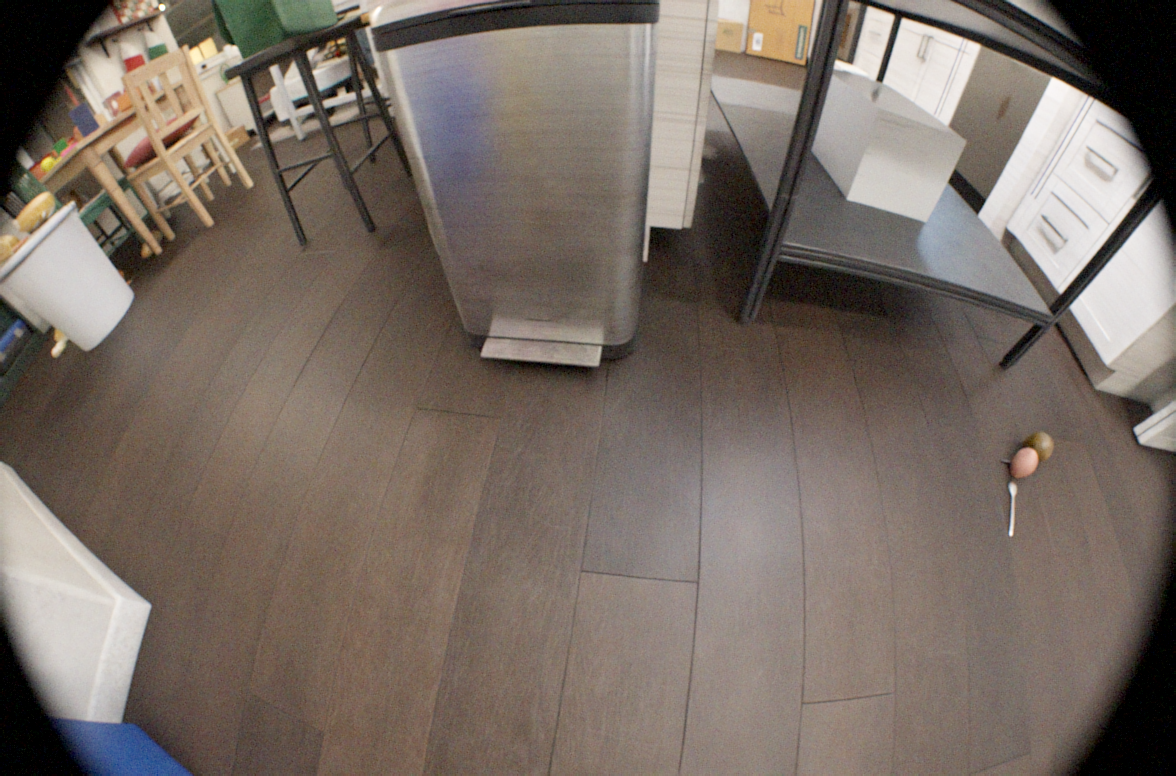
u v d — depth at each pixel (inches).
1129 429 23.71
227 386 32.25
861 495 24.25
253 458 27.68
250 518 24.78
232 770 14.44
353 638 20.57
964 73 40.17
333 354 33.35
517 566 23.26
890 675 17.48
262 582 22.14
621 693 19.02
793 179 21.39
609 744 17.43
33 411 33.50
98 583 17.35
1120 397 26.40
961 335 32.28
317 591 22.10
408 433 28.53
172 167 43.88
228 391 31.87
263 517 24.86
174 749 14.19
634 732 17.74
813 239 25.70
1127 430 23.69
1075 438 24.31
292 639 20.17
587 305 26.70
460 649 20.52
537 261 24.07
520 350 29.99
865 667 18.09
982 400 27.75
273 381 32.11
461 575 22.98
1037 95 26.83
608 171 18.39
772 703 17.87
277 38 23.97
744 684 18.70
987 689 15.21
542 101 15.56
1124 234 13.15
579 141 17.17
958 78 42.28
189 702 16.46
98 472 26.84
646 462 26.66
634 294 26.21
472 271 25.35
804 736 16.46
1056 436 24.76
